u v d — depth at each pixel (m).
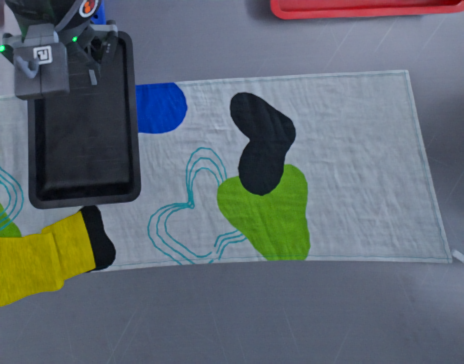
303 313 0.602
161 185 0.620
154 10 0.651
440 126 0.630
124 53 0.621
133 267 0.607
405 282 0.607
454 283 0.607
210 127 0.629
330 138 0.627
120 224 0.614
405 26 0.646
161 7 0.652
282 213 0.615
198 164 0.623
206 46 0.644
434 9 0.609
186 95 0.634
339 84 0.636
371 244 0.611
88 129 0.626
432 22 0.647
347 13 0.609
